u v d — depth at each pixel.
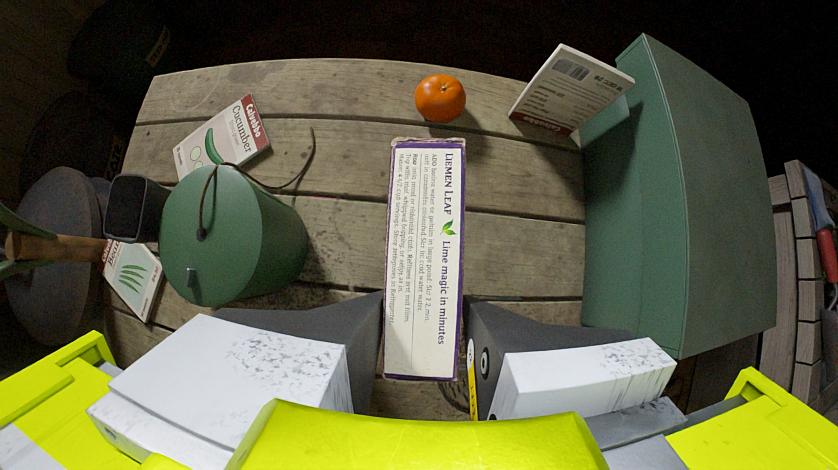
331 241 0.262
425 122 0.290
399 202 0.098
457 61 1.188
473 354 0.077
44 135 0.409
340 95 0.284
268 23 1.138
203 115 0.265
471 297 0.106
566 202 0.293
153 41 0.647
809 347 0.223
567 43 1.297
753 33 1.657
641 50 0.180
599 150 0.266
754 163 0.174
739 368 0.291
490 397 0.053
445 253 0.094
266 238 0.162
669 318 0.151
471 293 0.269
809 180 0.264
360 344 0.062
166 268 0.141
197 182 0.152
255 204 0.156
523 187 0.290
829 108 0.666
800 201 0.273
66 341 0.252
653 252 0.179
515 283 0.274
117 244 0.223
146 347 0.217
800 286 0.262
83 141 0.462
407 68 0.297
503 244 0.279
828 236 0.228
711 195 0.153
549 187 0.293
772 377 0.292
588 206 0.285
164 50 0.719
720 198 0.155
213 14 0.977
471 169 0.286
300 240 0.235
